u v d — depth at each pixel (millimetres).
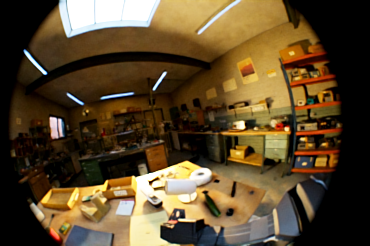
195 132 2975
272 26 544
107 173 2102
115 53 1415
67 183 1387
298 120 815
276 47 796
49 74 647
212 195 475
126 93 3743
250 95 1785
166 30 1203
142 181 782
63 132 2327
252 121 1858
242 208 290
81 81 1727
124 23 844
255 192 348
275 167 1161
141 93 4378
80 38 613
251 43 1275
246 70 1678
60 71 836
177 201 489
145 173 2258
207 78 2862
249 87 1756
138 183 749
